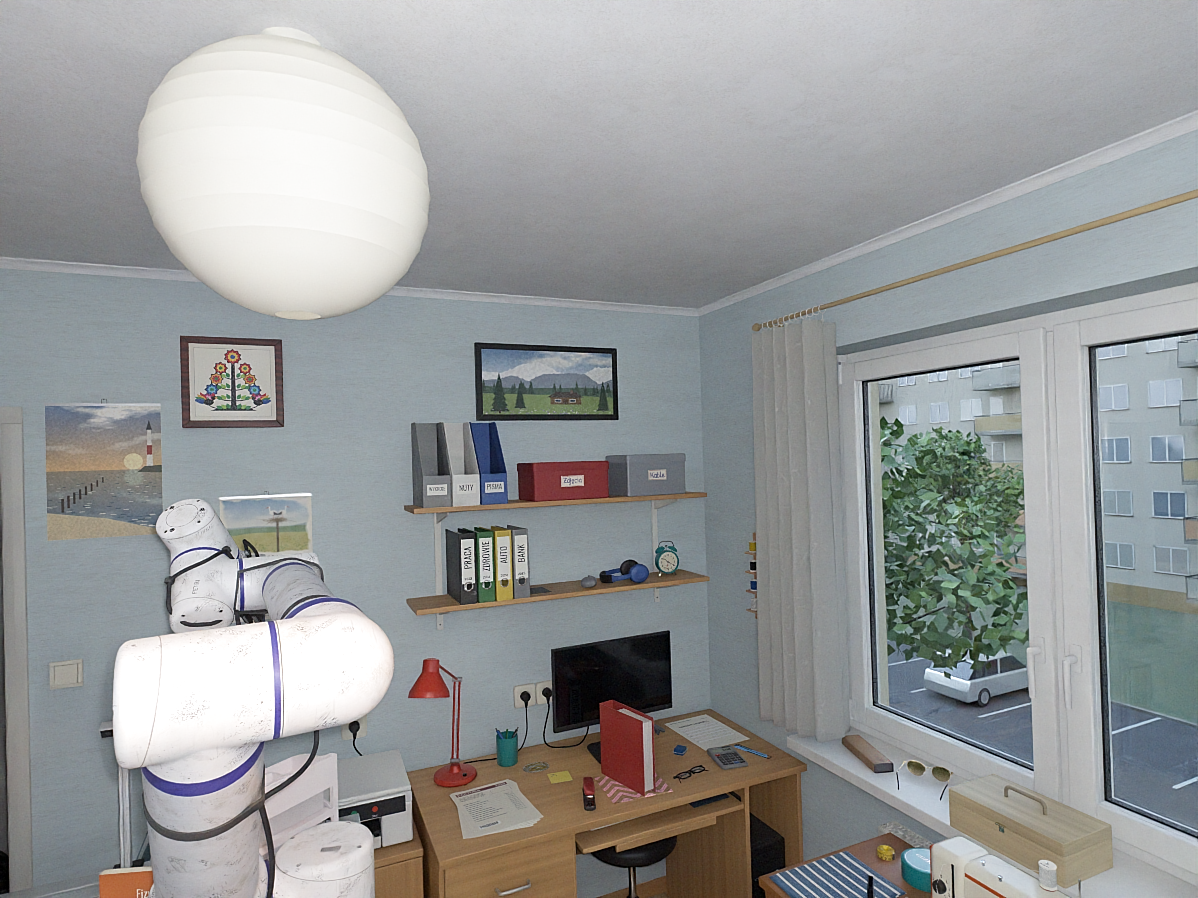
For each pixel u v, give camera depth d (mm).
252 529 2304
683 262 2294
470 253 2127
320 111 885
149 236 1889
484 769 2468
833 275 2289
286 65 886
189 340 2225
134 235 1877
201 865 859
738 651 2834
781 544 2317
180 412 2228
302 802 1637
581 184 1619
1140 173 1459
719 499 2935
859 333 2190
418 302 2548
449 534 2489
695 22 1027
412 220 1023
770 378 2603
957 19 1038
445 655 2562
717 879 2528
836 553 2485
